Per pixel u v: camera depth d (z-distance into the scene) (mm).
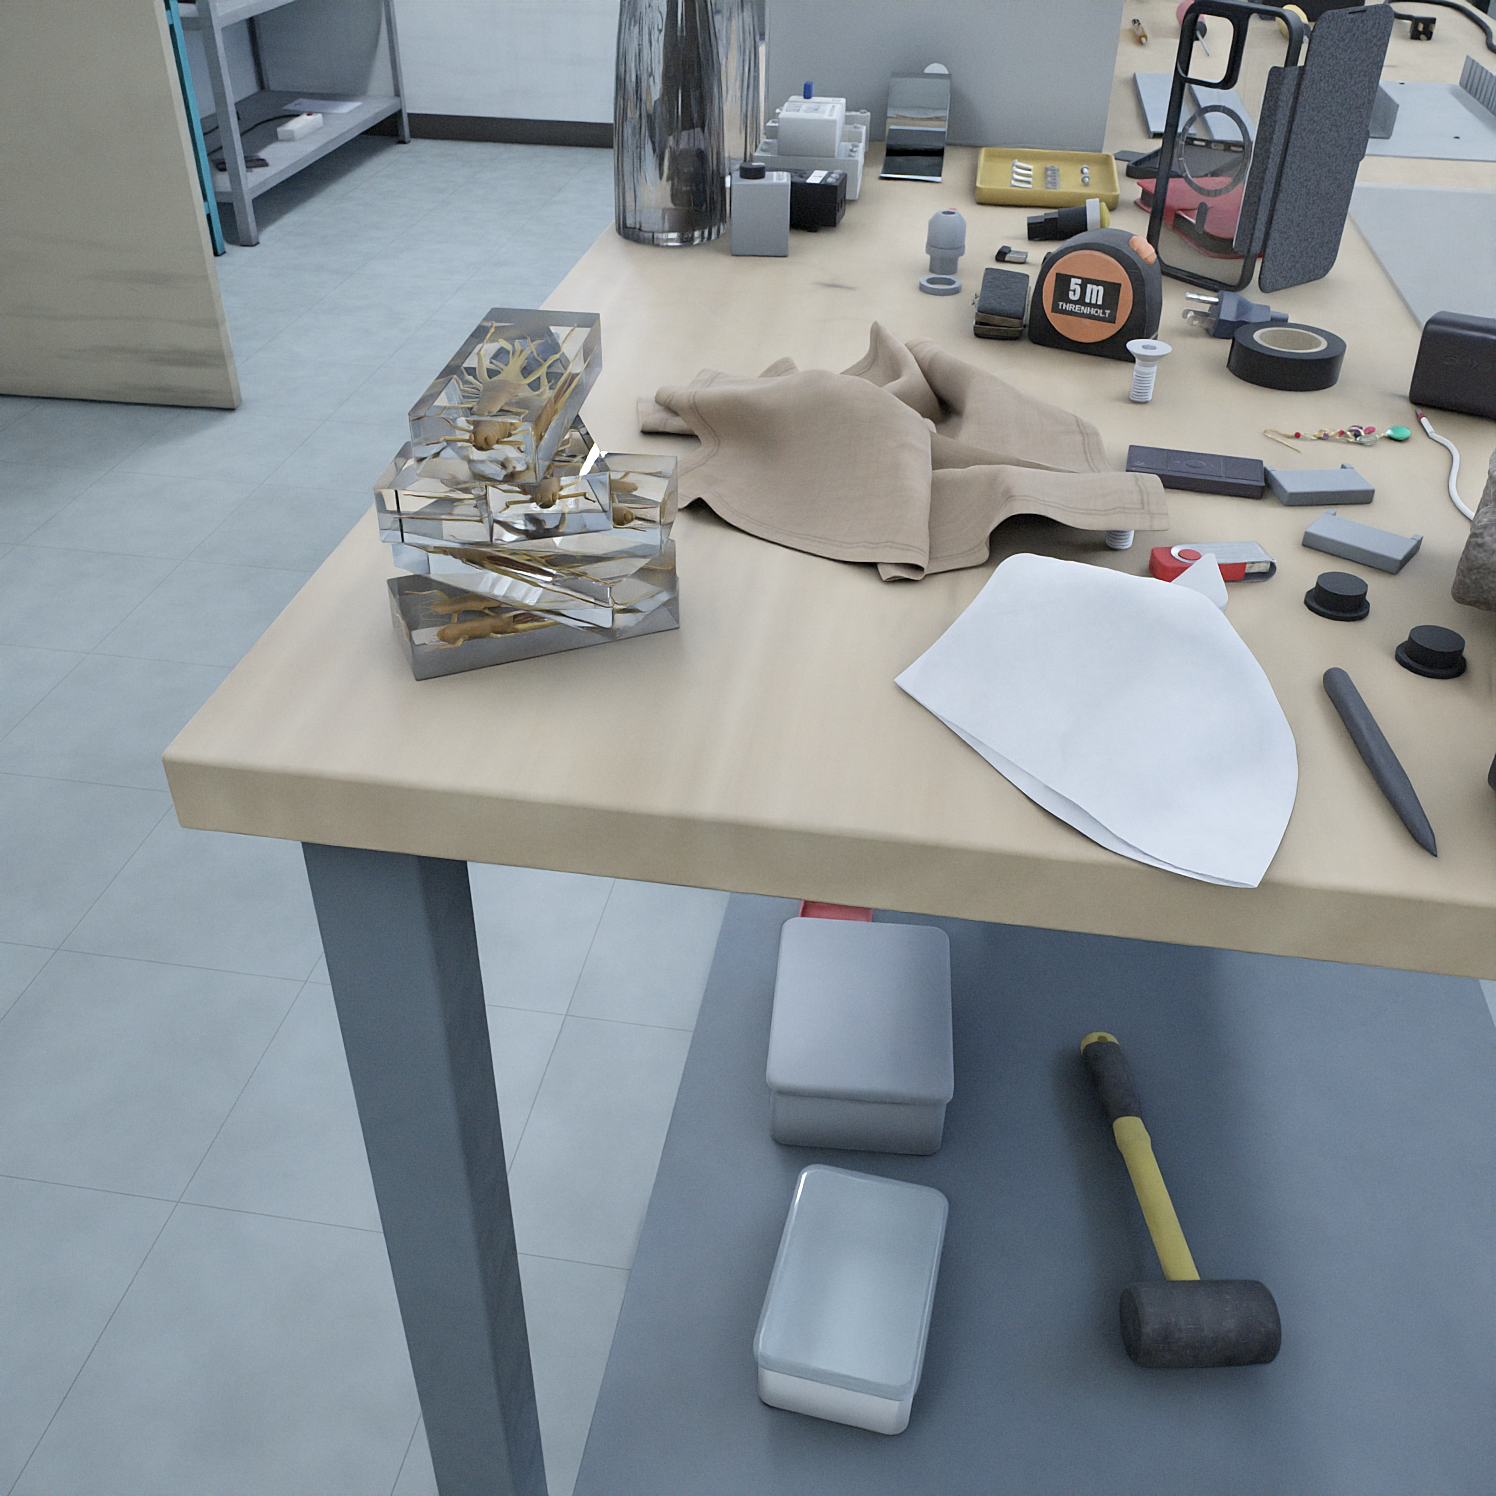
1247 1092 1258
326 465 2745
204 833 1843
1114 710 499
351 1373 1248
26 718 2047
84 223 2757
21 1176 1410
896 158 1232
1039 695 523
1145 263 829
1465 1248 1132
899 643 593
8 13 2555
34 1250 1343
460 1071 657
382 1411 1220
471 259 3789
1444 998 1354
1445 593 633
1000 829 494
